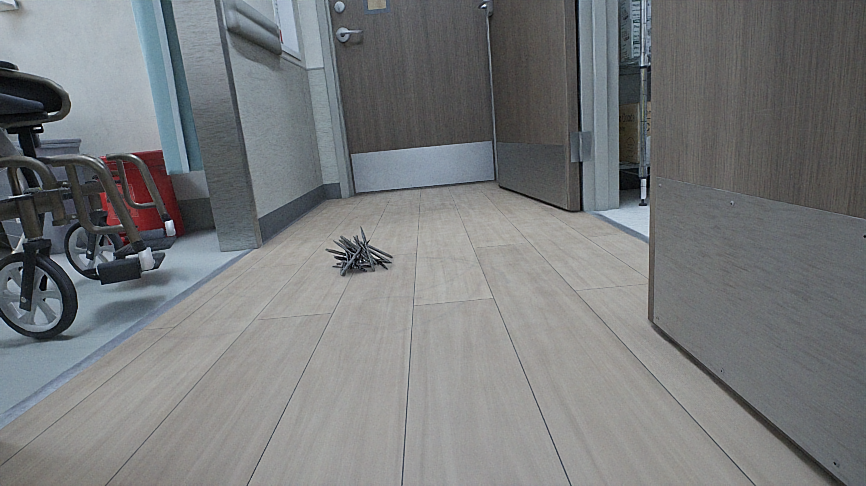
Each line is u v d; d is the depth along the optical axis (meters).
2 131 1.306
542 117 2.001
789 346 0.486
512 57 2.274
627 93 2.196
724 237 0.582
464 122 2.982
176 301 1.204
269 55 2.118
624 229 1.506
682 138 0.659
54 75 2.139
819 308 0.442
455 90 2.936
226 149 1.660
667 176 0.711
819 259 0.437
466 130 2.993
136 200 1.960
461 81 2.924
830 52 0.405
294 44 2.627
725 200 0.573
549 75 1.876
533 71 2.035
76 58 2.124
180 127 1.698
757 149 0.509
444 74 2.914
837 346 0.425
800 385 0.475
